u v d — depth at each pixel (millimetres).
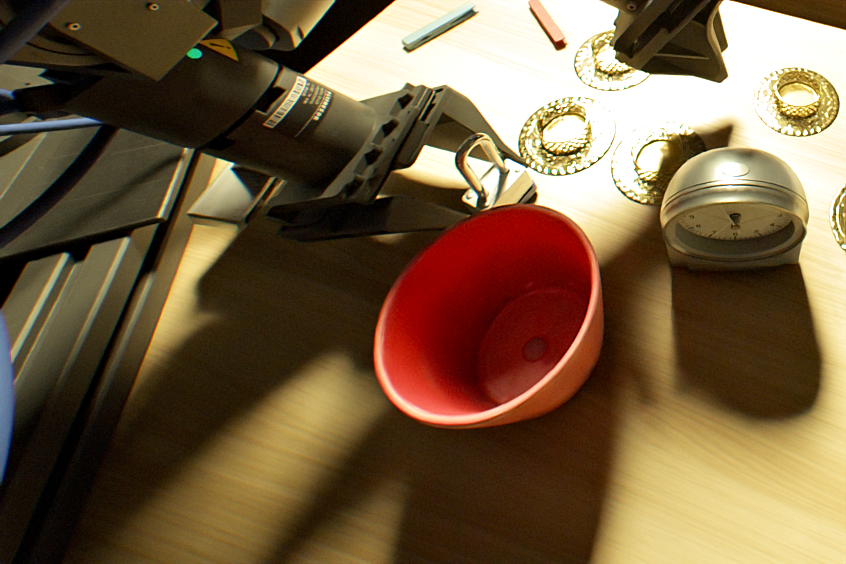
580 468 318
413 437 324
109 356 333
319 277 379
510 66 510
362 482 311
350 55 507
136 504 305
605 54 524
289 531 298
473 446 322
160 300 362
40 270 339
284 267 382
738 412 339
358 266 385
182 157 382
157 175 373
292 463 316
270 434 324
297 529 299
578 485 313
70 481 300
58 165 375
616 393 342
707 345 363
